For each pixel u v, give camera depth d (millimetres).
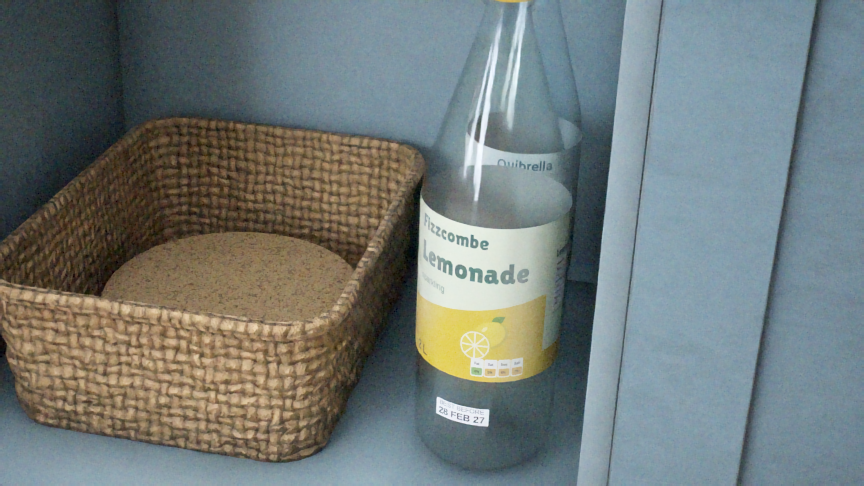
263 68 1116
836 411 679
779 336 667
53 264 967
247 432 867
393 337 1037
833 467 693
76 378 876
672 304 663
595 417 724
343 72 1102
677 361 676
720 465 697
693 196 637
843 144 619
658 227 647
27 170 993
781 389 680
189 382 858
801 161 627
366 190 1124
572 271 1136
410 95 1099
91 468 865
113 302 835
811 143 622
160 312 829
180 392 860
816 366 670
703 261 650
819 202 633
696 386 680
